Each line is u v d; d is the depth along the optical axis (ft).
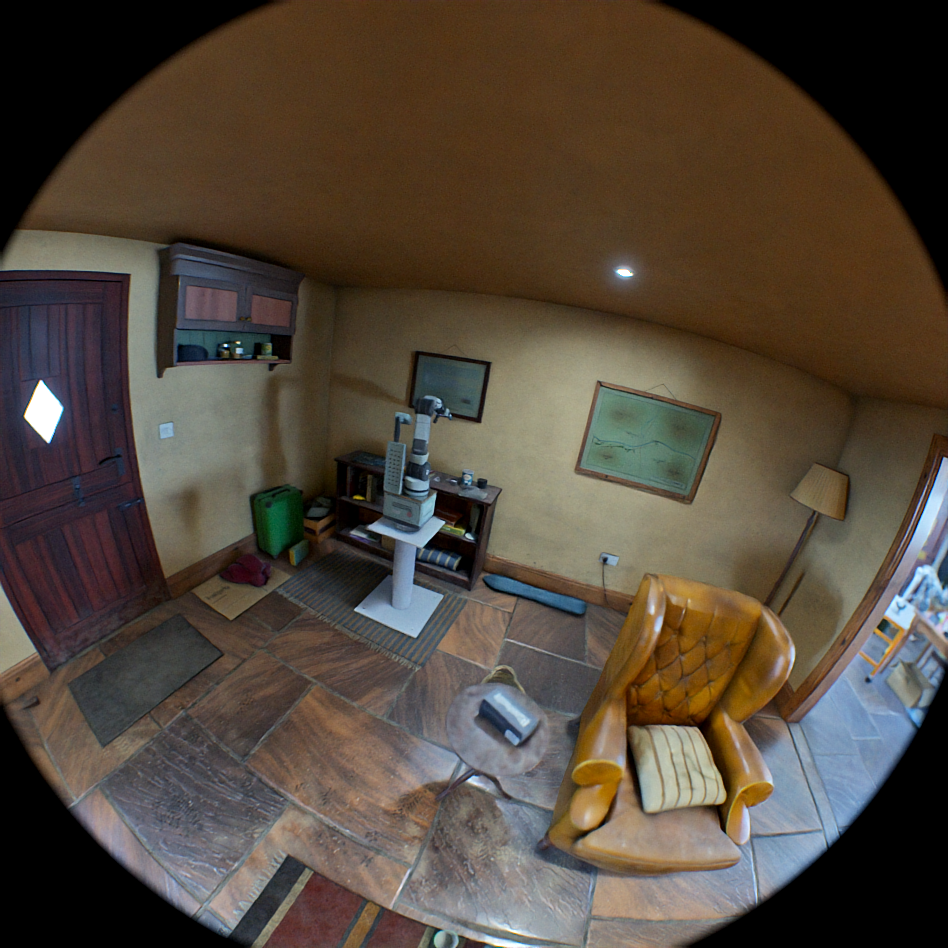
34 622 2.779
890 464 3.776
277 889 1.949
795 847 2.105
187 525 5.988
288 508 8.008
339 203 3.024
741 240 2.053
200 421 5.806
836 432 5.290
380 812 3.297
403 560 6.768
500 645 6.779
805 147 0.780
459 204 2.902
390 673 5.650
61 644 3.249
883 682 4.895
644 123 1.210
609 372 6.904
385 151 1.987
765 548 6.610
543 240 3.510
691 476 6.845
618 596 8.228
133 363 4.118
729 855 1.763
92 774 2.075
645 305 5.167
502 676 5.542
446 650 6.432
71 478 3.455
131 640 4.449
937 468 2.559
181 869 1.671
